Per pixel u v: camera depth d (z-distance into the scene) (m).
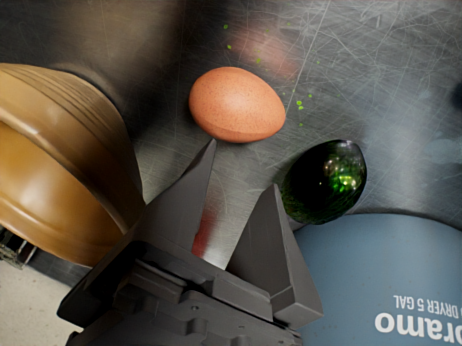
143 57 0.280
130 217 0.257
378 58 0.220
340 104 0.260
